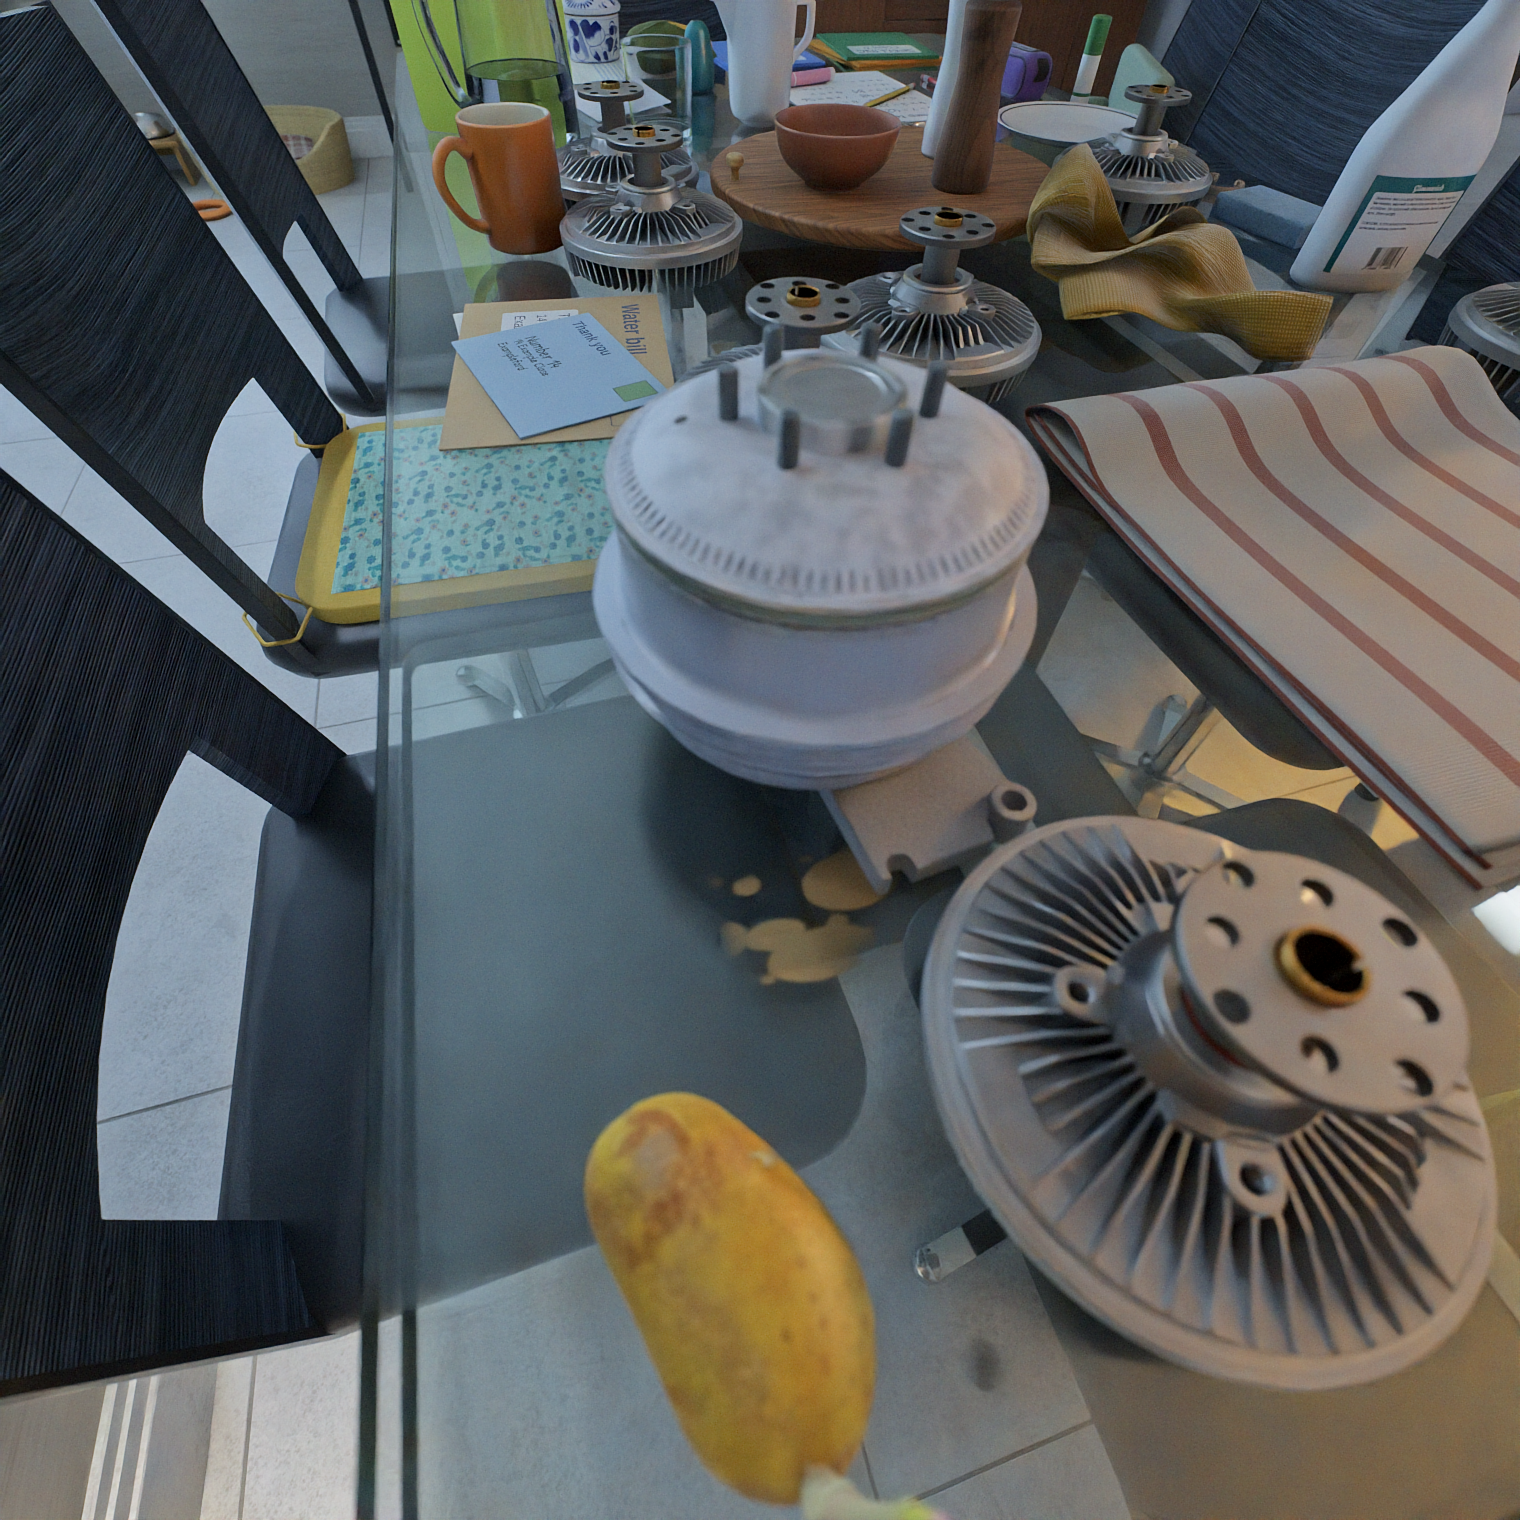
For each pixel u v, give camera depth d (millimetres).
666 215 618
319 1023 528
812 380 239
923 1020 231
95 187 697
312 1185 467
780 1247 177
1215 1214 186
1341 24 1007
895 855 283
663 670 258
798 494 214
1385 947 179
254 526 1635
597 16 1129
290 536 873
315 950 561
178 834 1150
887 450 221
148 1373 336
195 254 801
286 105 3073
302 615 789
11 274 580
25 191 627
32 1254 317
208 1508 700
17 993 373
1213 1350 179
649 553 224
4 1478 546
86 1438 618
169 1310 355
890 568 212
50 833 421
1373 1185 189
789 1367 162
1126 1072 210
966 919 241
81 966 412
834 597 210
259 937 567
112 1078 931
